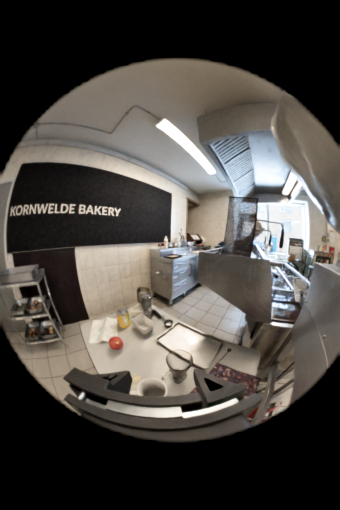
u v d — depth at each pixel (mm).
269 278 343
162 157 1578
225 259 463
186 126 858
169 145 1260
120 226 1565
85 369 411
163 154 1491
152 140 1122
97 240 1305
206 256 521
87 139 727
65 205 870
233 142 645
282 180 1044
